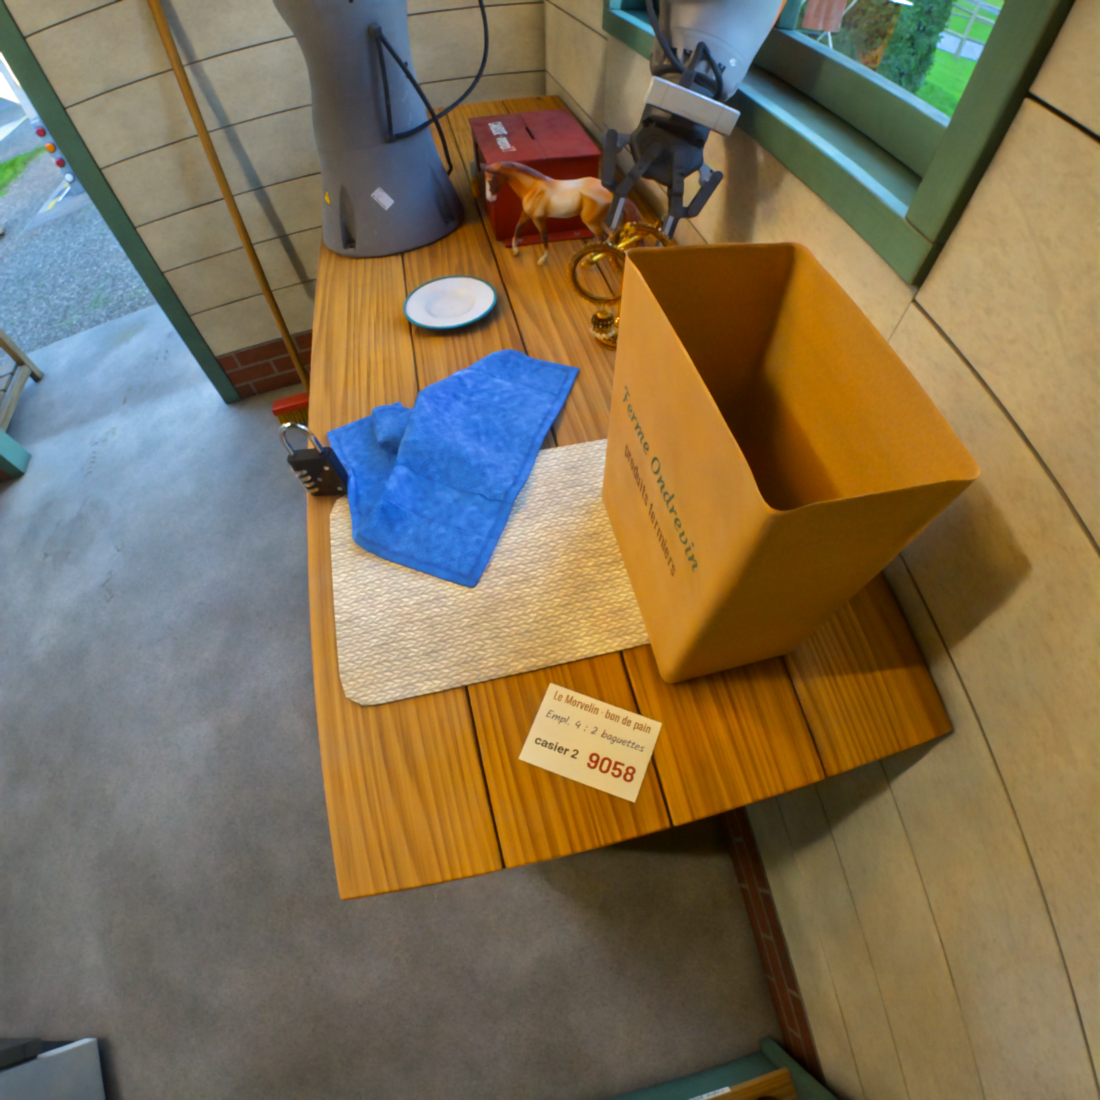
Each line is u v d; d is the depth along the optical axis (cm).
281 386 180.9
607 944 113.0
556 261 69.9
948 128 26.0
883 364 26.8
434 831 40.3
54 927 107.2
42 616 143.8
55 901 110.0
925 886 50.6
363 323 64.3
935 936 49.4
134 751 127.8
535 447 54.0
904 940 55.3
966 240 29.6
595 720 43.8
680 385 26.7
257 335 158.4
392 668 45.3
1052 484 29.5
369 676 45.0
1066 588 30.0
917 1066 53.4
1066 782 32.0
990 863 40.6
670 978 109.8
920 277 34.5
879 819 58.4
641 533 41.4
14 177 332.8
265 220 124.9
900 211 33.5
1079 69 17.4
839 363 30.6
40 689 133.8
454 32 94.5
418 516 50.7
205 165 105.5
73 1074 83.9
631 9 63.9
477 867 39.3
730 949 112.2
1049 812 33.8
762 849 99.3
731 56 38.0
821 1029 82.2
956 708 43.2
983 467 34.9
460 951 111.9
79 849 116.1
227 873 116.6
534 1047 103.4
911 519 25.3
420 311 63.1
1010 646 36.0
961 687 42.3
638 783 41.8
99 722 130.6
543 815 40.9
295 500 160.4
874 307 40.9
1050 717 33.0
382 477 52.9
